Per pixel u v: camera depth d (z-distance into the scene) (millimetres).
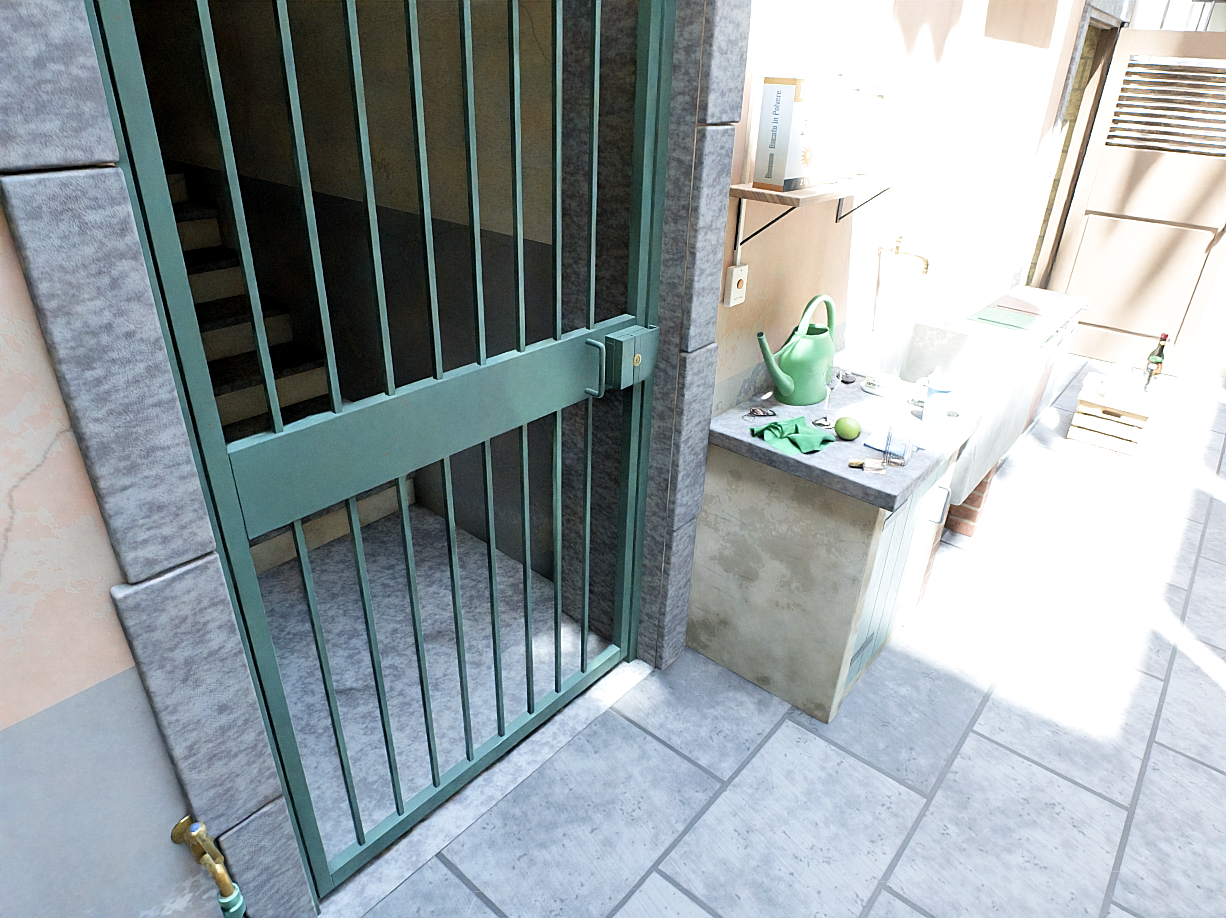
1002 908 1699
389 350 1314
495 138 2162
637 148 1647
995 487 3473
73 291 825
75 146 781
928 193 2841
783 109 1661
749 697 2264
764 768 2033
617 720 2166
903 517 2055
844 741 2125
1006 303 3875
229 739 1183
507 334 2423
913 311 3153
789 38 1790
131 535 962
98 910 1130
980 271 3758
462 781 1892
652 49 1551
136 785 1114
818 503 1934
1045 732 2171
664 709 2210
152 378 920
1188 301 4693
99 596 984
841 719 2197
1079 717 2225
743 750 2087
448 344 2648
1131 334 4946
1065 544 3061
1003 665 2420
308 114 2729
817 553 1989
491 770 1996
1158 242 4671
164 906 1223
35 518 895
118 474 926
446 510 1558
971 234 3438
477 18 2051
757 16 1666
